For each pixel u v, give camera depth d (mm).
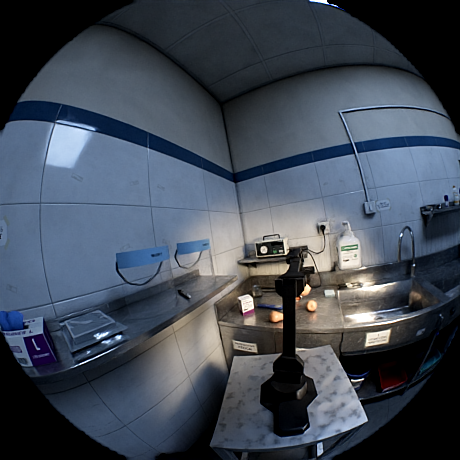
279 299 1137
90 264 427
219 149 1361
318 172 1171
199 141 1100
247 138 1445
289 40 724
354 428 140
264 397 404
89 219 442
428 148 618
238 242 1409
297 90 1158
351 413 209
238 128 1481
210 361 840
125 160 582
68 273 355
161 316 414
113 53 426
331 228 1155
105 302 445
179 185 864
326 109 1067
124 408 331
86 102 395
